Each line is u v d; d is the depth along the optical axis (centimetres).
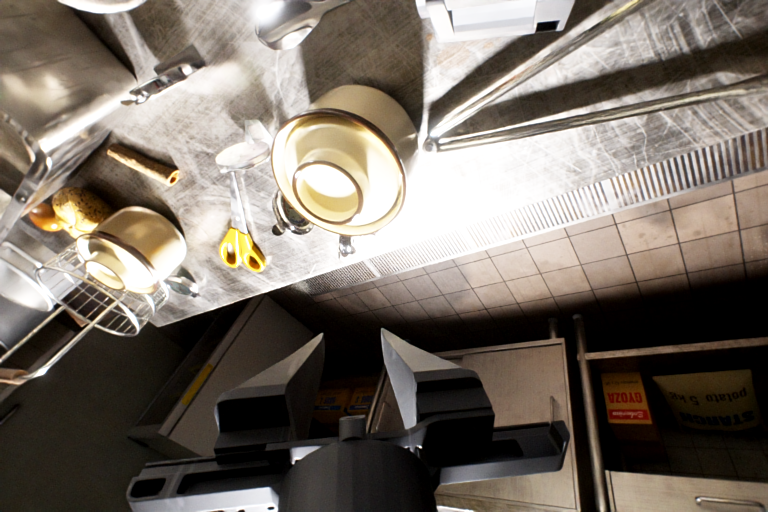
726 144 97.0
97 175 53.8
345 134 27.5
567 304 152.4
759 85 23.8
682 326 143.1
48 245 74.2
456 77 30.8
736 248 115.6
